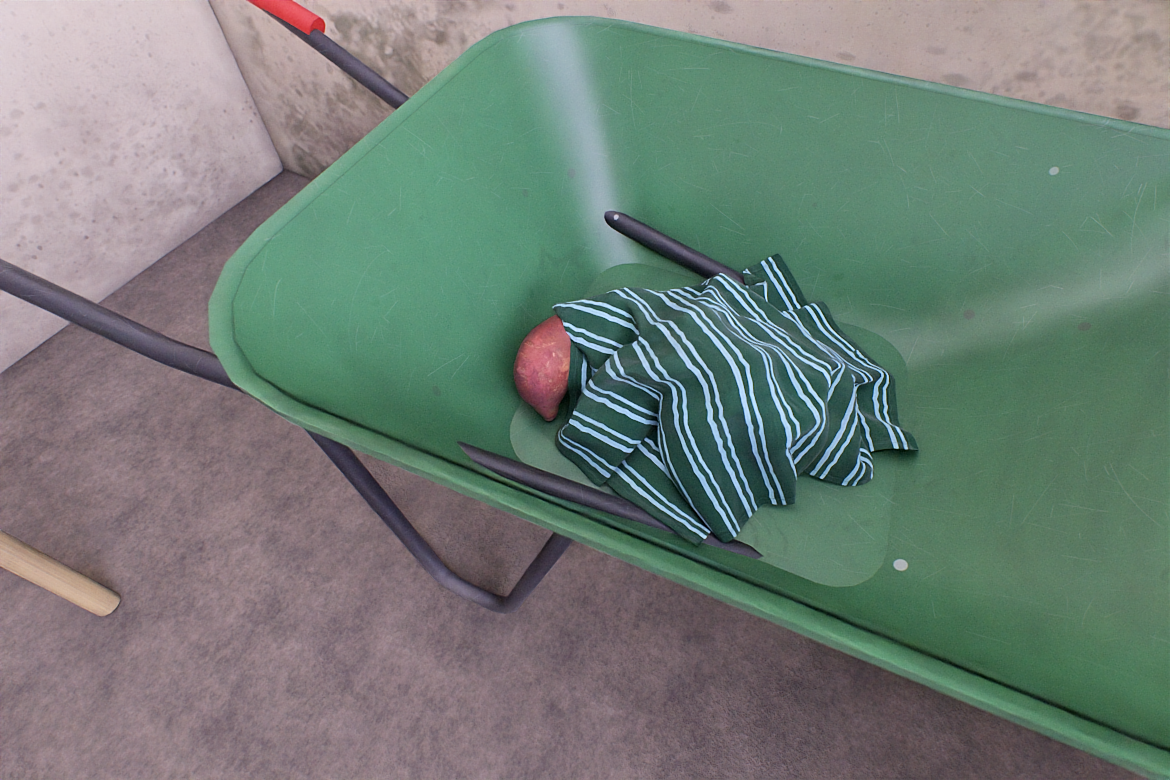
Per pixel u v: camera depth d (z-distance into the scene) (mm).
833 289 752
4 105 957
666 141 748
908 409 670
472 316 644
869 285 737
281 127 1359
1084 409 559
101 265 1174
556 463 625
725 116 713
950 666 294
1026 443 572
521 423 654
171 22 1129
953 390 660
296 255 492
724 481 577
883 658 293
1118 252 620
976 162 646
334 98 1210
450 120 629
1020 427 586
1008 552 517
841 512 597
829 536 581
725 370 540
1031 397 600
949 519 566
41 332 1123
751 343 585
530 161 727
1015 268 671
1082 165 615
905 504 596
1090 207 627
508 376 672
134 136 1143
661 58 710
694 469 565
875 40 710
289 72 1216
